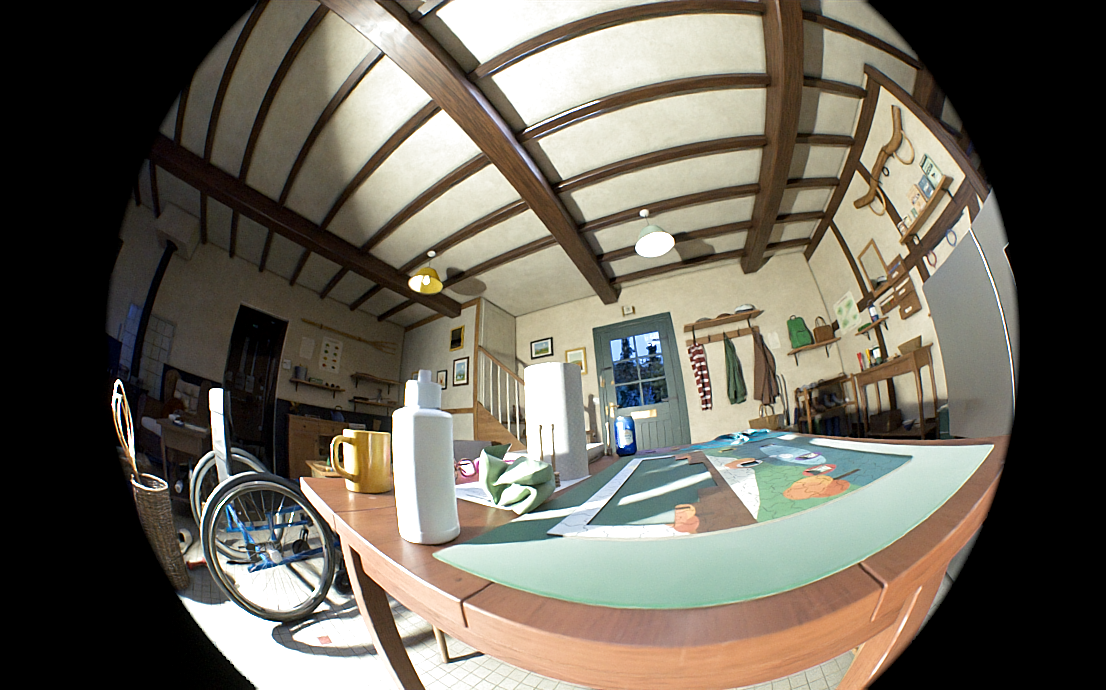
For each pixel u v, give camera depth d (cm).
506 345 393.1
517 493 27.9
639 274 321.7
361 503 22.5
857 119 58.5
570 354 371.1
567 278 333.6
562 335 386.4
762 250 239.0
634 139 149.3
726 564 9.8
